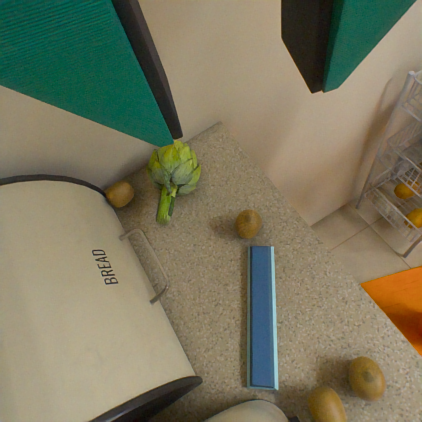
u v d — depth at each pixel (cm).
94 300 44.3
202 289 55.6
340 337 49.1
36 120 50.6
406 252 135.9
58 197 53.5
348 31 5.1
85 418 35.8
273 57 65.4
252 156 86.9
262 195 61.2
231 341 51.4
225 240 58.6
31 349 38.7
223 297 54.4
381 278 136.8
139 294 50.1
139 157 66.7
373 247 143.9
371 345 48.0
